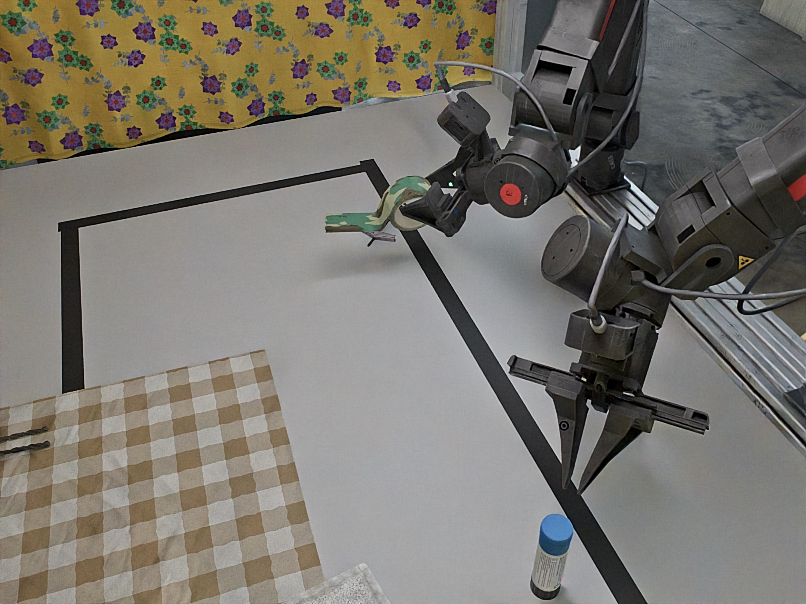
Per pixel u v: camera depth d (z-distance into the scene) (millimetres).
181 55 1215
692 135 2811
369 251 1034
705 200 612
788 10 3535
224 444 787
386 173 1185
